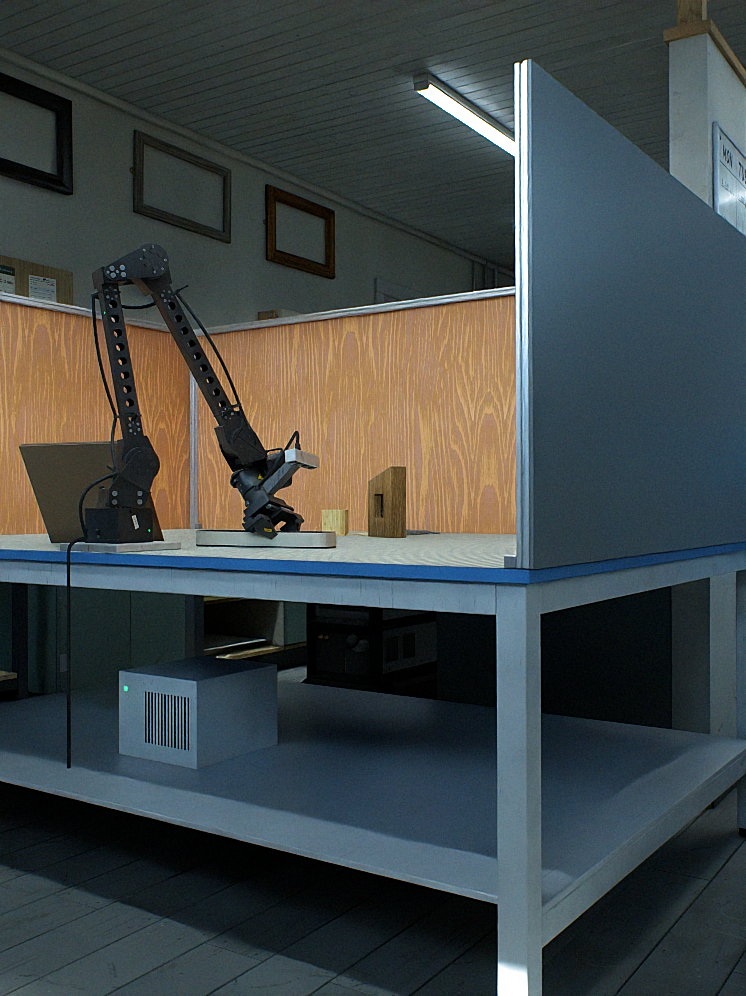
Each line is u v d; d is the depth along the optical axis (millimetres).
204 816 1822
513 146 5355
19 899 2043
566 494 1446
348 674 3741
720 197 2691
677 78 2672
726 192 2745
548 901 1430
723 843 2362
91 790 1989
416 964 1751
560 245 1433
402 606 1485
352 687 3674
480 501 2870
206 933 1879
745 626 2405
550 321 1404
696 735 2437
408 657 3829
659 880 2135
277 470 2045
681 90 2666
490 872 1542
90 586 1873
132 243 4969
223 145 5489
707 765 2161
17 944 1836
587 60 4456
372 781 2046
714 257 2065
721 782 2146
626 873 1680
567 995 1639
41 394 2983
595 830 1737
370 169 5909
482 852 1630
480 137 5394
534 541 1358
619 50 4356
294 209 6066
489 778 2065
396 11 4009
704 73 2634
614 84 4712
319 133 5328
